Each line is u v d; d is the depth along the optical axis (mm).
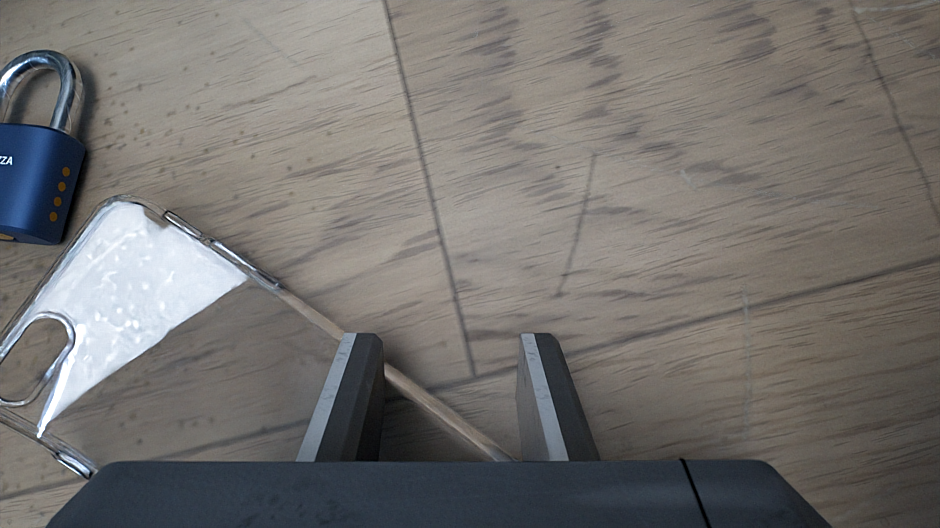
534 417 122
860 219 162
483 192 178
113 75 207
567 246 171
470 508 78
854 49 173
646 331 163
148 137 199
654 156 174
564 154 178
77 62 210
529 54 187
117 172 197
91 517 76
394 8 197
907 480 146
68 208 193
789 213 165
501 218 176
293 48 199
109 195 196
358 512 77
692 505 79
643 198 171
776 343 158
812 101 171
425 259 176
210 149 195
